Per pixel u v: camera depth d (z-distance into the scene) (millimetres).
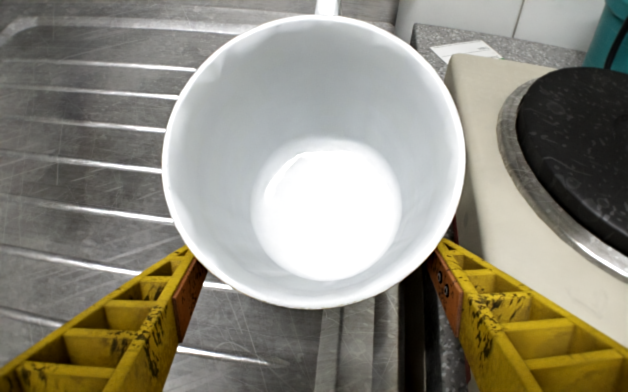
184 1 536
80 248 312
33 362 89
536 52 522
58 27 514
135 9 533
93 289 292
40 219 326
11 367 87
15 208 331
